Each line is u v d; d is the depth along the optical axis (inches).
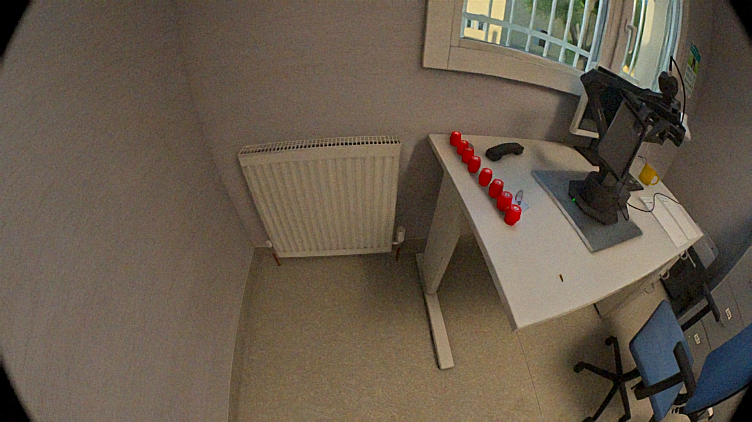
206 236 31.33
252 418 27.83
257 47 23.85
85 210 10.32
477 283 48.97
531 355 36.55
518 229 21.61
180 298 23.12
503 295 17.02
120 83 12.61
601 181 21.30
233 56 23.90
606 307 37.71
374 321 43.10
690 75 20.91
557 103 32.29
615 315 39.27
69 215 8.43
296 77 27.61
